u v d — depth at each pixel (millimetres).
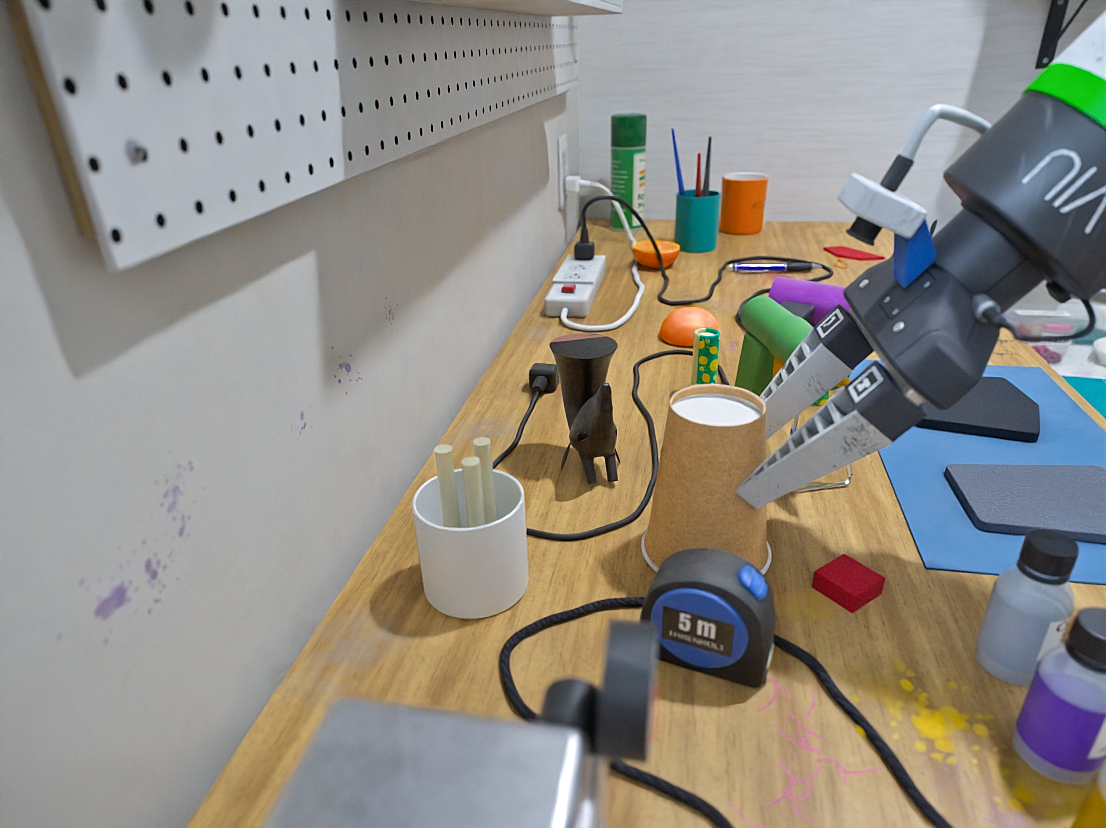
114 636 310
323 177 417
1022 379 737
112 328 299
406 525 548
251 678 414
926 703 390
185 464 348
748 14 1262
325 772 195
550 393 745
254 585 412
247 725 413
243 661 405
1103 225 336
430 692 407
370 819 183
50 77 243
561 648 433
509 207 918
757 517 467
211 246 357
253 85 347
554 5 660
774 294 874
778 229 1334
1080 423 652
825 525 533
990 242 371
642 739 200
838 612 453
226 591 386
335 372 491
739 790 348
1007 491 547
